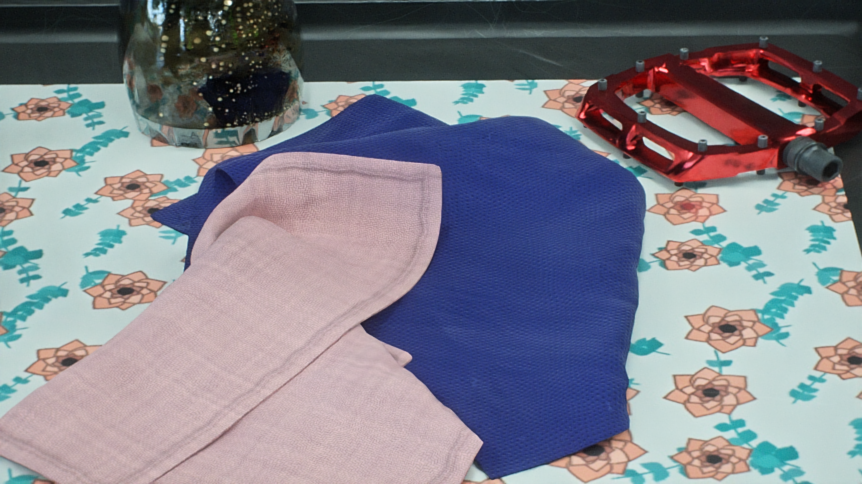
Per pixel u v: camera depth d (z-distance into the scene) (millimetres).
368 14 906
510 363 671
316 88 863
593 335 672
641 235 730
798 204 763
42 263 743
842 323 691
